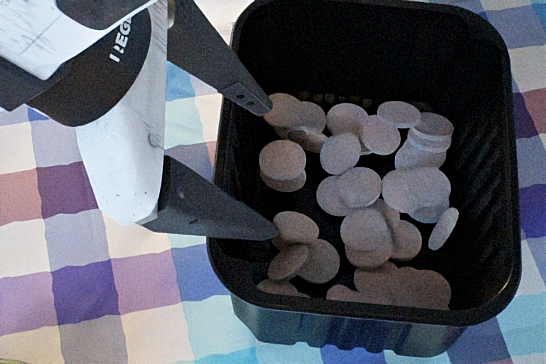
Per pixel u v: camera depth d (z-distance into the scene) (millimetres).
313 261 564
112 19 362
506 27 671
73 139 606
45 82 379
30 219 577
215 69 499
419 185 582
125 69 410
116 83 410
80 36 368
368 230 567
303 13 579
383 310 477
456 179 596
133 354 540
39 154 599
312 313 477
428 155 602
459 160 599
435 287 561
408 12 575
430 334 510
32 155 599
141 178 413
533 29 672
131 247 572
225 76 504
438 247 563
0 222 575
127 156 413
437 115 621
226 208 459
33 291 555
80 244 571
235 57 510
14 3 351
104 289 558
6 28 356
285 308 476
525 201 604
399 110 615
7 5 351
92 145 420
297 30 590
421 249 581
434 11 573
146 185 415
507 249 503
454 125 619
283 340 535
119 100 415
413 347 529
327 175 603
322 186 591
